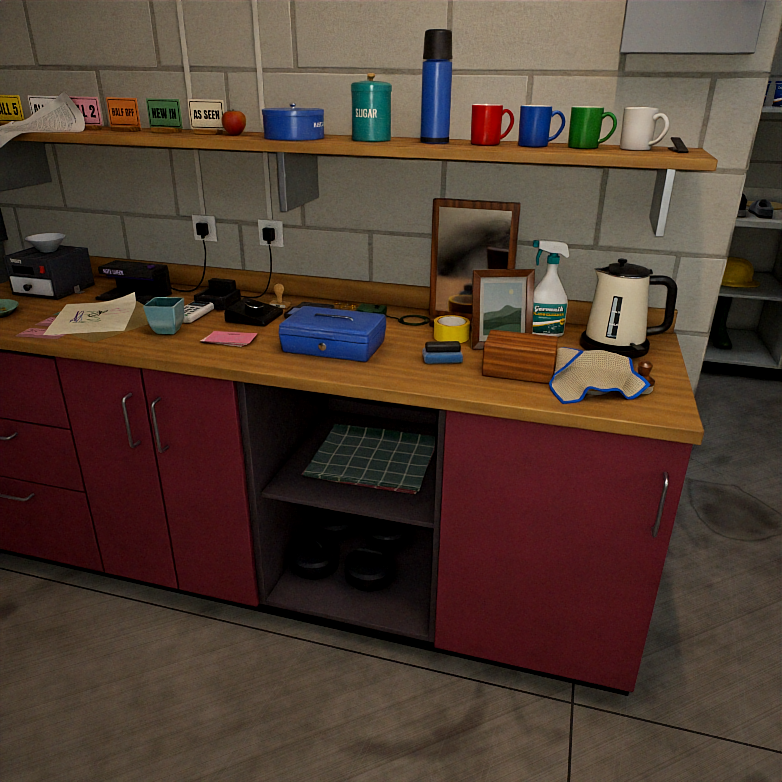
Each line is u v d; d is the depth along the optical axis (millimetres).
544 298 1823
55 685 1866
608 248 1877
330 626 2066
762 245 4000
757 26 1497
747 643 2030
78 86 2113
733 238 4027
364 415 2315
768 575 2307
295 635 2040
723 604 2178
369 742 1717
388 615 1974
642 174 1772
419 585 2090
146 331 1880
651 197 1789
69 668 1919
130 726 1752
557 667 1788
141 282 2189
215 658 1957
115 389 1805
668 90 1675
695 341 1918
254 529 1911
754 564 2358
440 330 1816
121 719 1771
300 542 2182
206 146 1789
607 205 1828
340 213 2049
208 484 1859
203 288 2255
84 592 2198
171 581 2077
